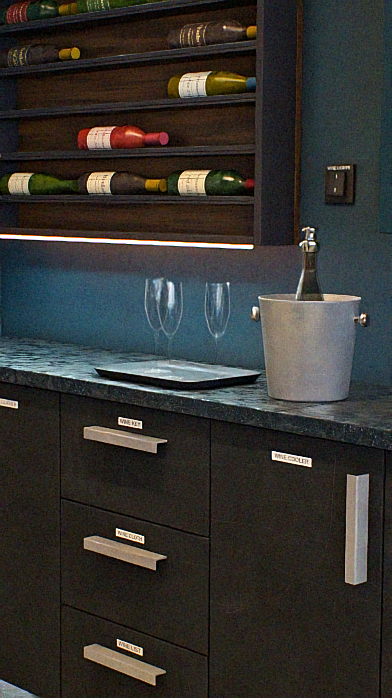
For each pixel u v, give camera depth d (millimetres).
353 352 2725
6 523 3274
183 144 3315
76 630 3098
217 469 2715
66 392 3031
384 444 2369
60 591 3136
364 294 2955
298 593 2575
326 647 2532
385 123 2514
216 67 3212
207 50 3093
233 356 3268
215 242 3097
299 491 2554
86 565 3054
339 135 2975
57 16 3557
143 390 2835
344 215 2981
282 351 2672
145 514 2890
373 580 2436
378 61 2882
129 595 2949
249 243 3018
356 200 2953
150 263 3466
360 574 2434
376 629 2440
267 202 2997
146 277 3482
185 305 3381
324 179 3016
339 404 2651
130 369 3126
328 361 2661
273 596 2625
